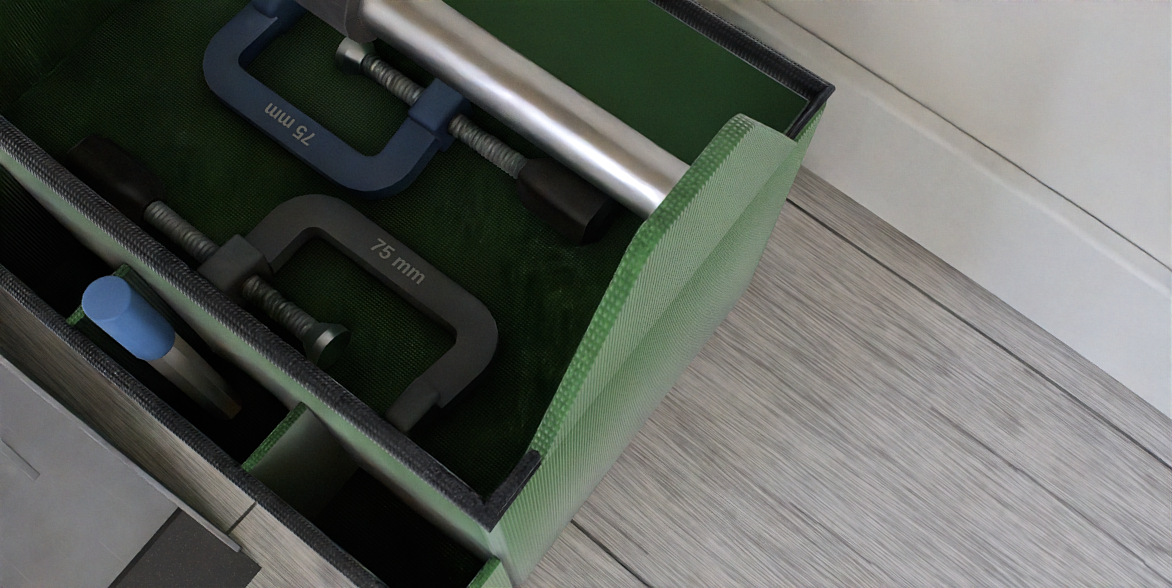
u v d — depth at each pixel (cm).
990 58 40.4
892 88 45.2
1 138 33.9
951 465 47.1
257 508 46.3
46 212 46.9
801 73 34.9
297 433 37.9
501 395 47.4
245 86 51.7
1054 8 36.5
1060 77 38.7
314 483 42.6
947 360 49.0
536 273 49.7
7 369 48.3
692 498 46.5
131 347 37.3
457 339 46.9
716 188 27.2
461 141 50.7
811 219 51.7
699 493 46.6
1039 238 44.6
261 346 31.3
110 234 32.9
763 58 35.2
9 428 47.2
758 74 36.0
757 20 46.5
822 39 46.2
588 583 45.1
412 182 50.9
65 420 47.3
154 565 44.7
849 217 51.7
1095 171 41.1
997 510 46.4
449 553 45.0
